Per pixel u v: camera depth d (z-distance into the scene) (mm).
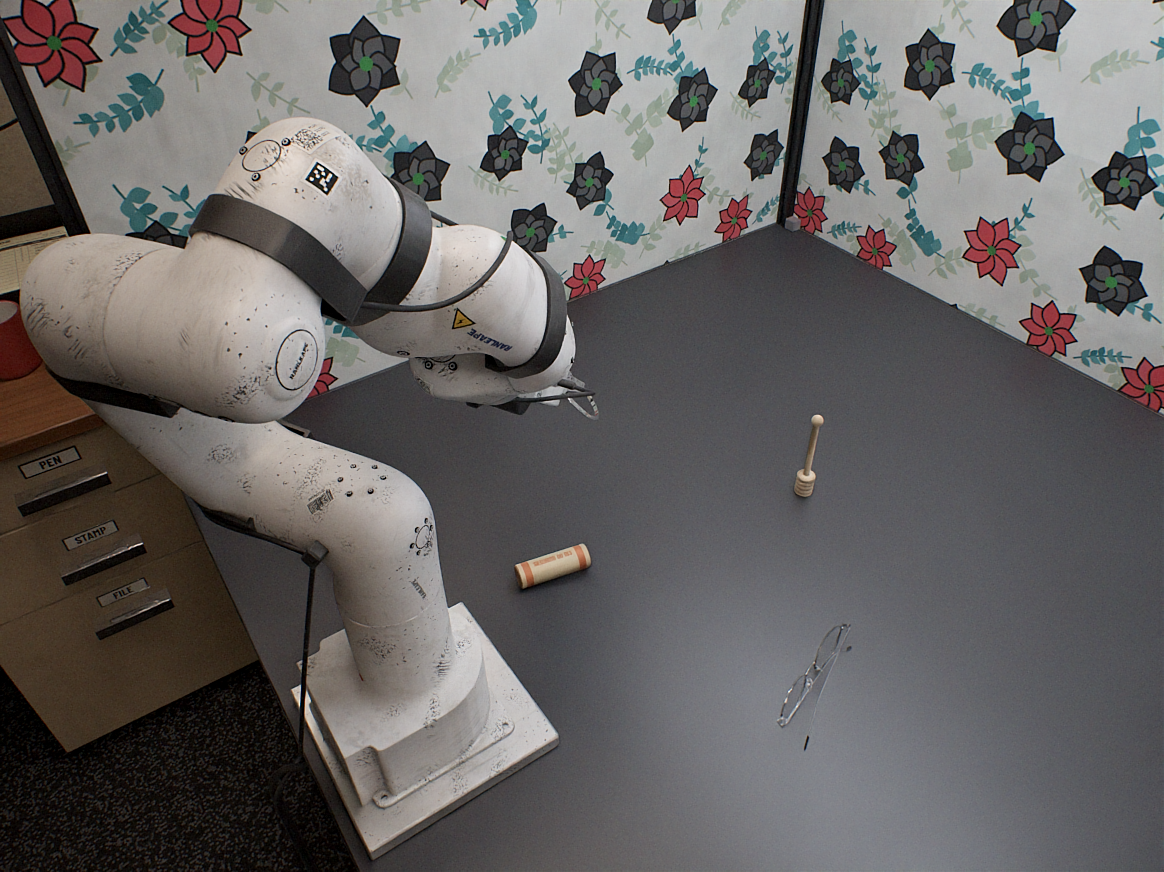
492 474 1022
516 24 1027
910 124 1213
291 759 1639
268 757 1643
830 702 778
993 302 1209
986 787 713
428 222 496
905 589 874
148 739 1679
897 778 722
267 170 420
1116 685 782
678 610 862
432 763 704
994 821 692
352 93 961
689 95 1232
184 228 937
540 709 781
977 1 1066
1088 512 948
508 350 567
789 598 869
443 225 1118
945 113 1161
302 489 583
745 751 744
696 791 718
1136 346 1063
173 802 1579
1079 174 1042
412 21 956
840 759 736
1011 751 737
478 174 1107
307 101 939
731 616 854
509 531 951
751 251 1416
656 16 1130
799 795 713
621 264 1333
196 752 1655
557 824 700
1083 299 1098
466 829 699
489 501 988
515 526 957
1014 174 1112
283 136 430
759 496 982
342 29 919
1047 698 775
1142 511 946
